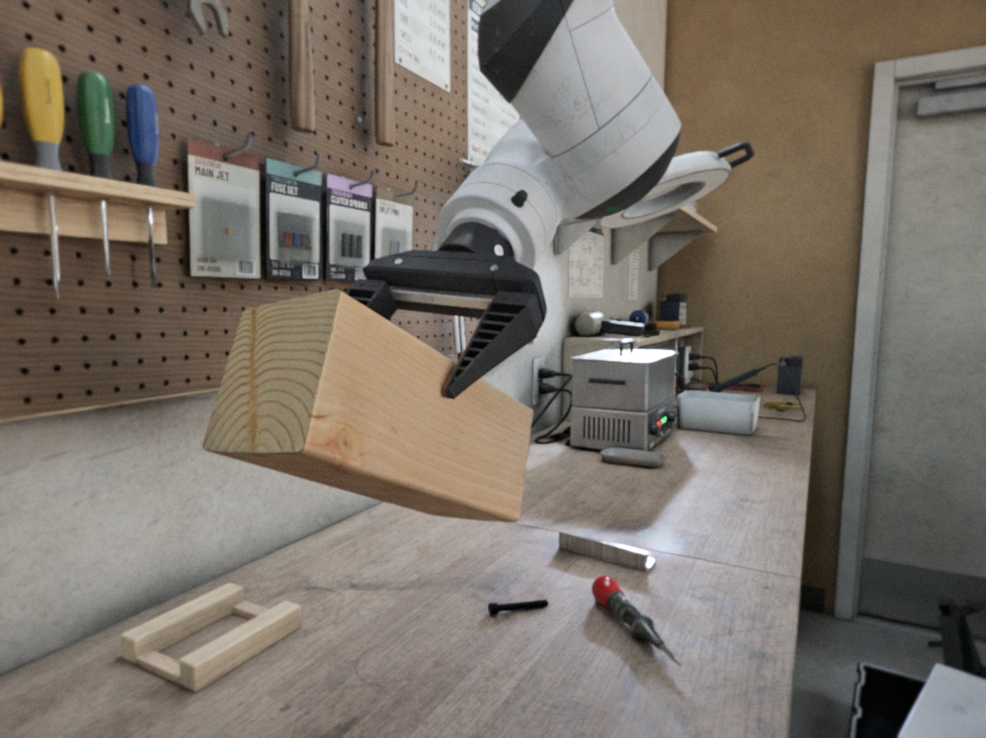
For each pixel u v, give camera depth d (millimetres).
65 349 552
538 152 505
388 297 471
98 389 579
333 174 836
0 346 508
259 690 519
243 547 769
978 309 2138
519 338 408
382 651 577
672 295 2373
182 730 471
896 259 2235
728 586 711
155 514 663
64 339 551
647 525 904
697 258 2512
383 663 558
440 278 447
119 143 583
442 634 607
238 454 328
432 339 1074
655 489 1078
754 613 649
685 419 1575
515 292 415
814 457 2386
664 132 452
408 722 480
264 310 356
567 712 492
